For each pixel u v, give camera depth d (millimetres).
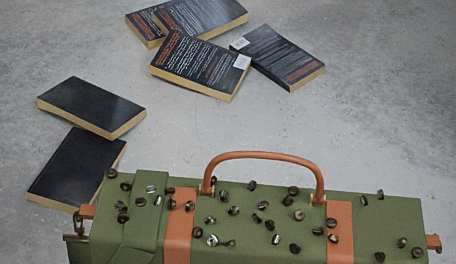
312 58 1667
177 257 932
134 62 1662
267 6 1827
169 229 933
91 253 943
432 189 1446
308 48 1723
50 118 1530
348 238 936
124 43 1705
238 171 1455
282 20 1791
